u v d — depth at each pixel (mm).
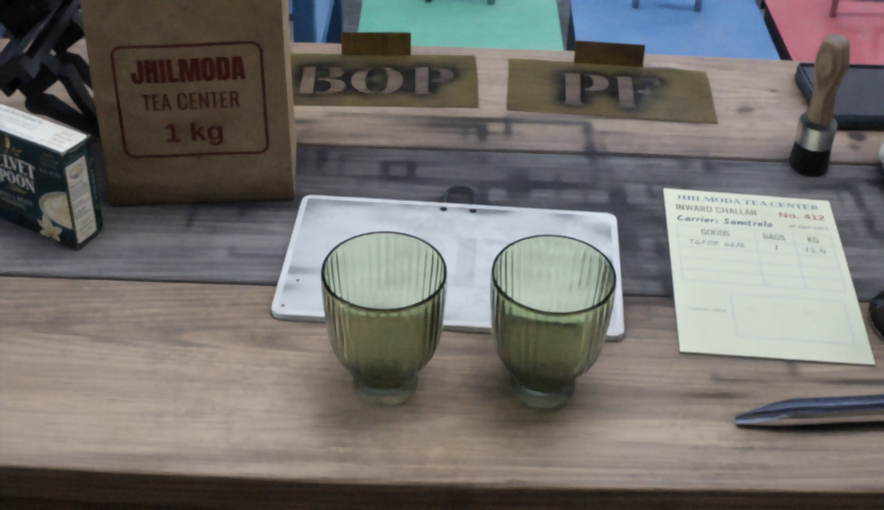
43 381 807
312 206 969
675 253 939
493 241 938
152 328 854
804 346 854
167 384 809
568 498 753
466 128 1081
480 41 1576
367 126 1080
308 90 1129
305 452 764
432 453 767
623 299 895
